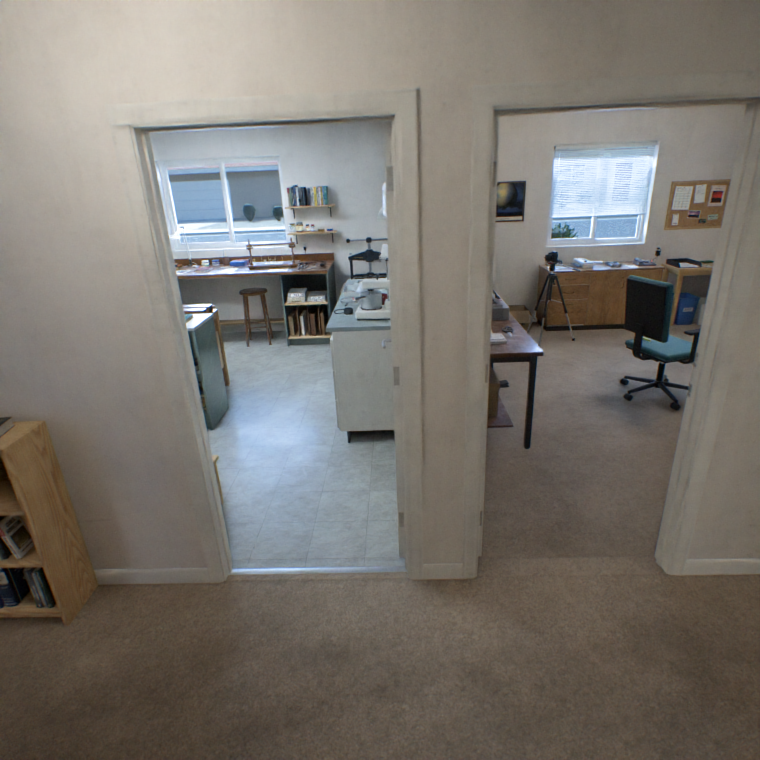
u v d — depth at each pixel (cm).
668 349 405.2
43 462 216.1
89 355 207.4
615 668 198.6
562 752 170.8
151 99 171.6
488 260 189.4
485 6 159.7
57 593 222.3
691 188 594.0
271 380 503.2
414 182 178.4
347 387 360.2
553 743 173.6
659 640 209.5
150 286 194.8
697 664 198.7
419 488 226.7
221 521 245.1
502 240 622.3
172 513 236.5
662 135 574.8
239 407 445.6
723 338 197.9
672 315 612.4
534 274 637.1
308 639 217.1
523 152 584.6
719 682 191.5
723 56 163.3
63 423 219.7
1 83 170.8
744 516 230.1
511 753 171.2
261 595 241.4
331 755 173.0
